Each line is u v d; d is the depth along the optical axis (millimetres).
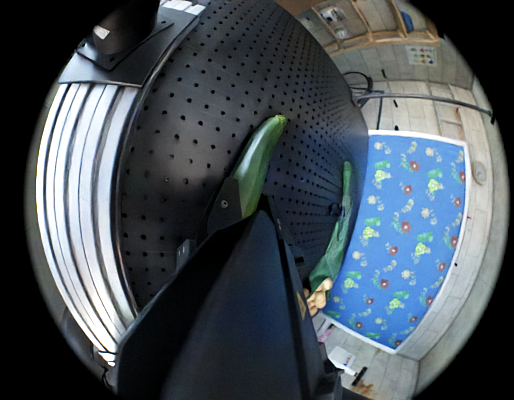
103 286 65
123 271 100
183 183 154
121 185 101
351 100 436
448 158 298
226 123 172
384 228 605
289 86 225
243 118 185
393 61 656
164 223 146
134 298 117
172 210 151
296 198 301
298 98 247
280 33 172
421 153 441
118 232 97
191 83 125
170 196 146
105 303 62
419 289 359
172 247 157
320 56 270
